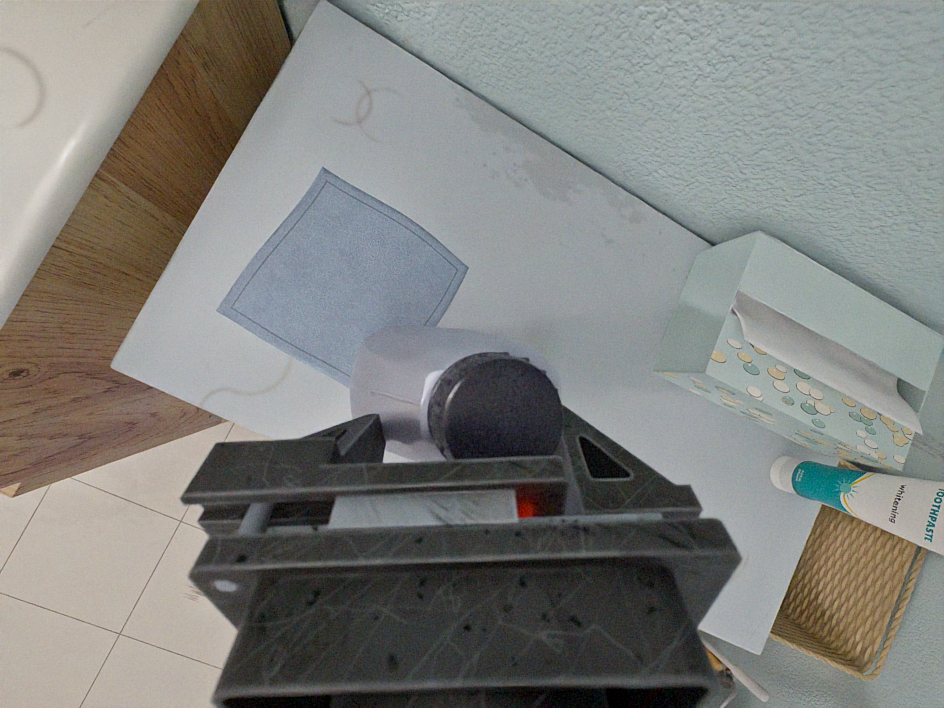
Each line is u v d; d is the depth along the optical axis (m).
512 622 0.071
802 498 0.427
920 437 0.628
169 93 0.312
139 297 0.393
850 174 0.285
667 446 0.399
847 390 0.338
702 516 0.406
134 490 1.027
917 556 0.818
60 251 0.290
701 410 0.406
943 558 0.819
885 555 0.862
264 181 0.335
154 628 1.035
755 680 1.014
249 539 0.082
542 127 0.382
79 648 1.005
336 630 0.071
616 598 0.073
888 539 0.869
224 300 0.328
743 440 0.414
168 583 1.040
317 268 0.341
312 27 0.341
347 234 0.345
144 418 0.514
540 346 0.376
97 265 0.327
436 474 0.092
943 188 0.264
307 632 0.071
